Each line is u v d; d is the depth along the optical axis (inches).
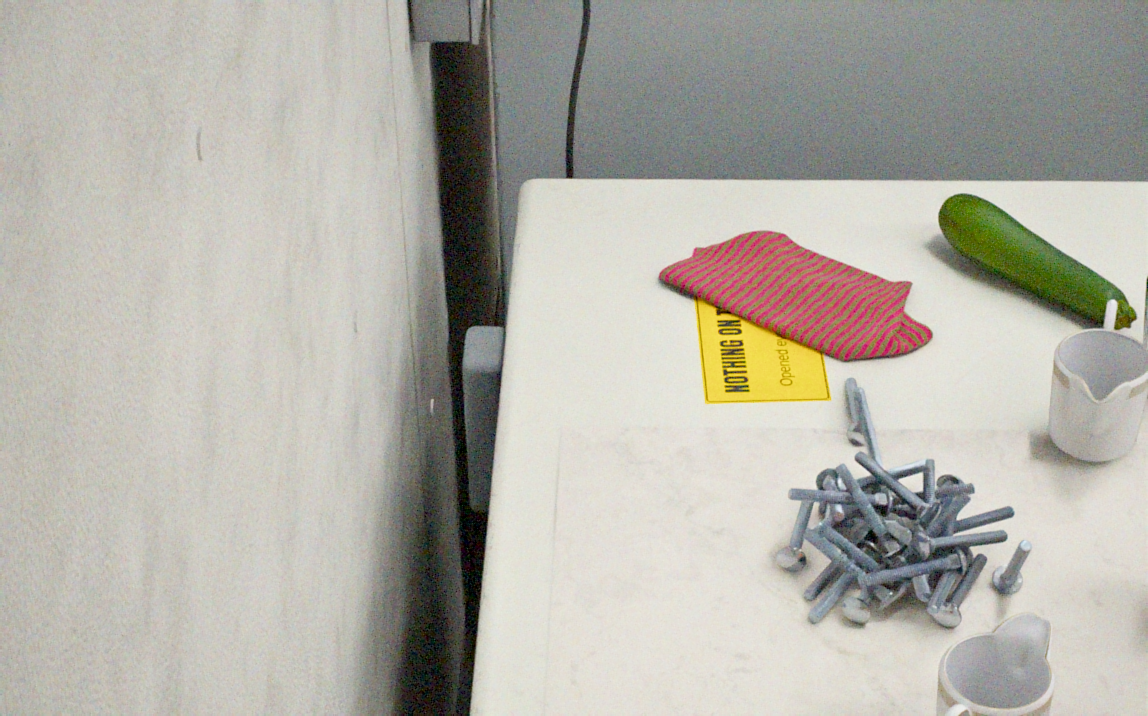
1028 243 74.79
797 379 72.02
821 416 70.59
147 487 38.73
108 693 36.06
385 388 72.68
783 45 84.06
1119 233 78.18
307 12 55.99
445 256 93.14
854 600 62.90
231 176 46.16
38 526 31.90
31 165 31.41
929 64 84.36
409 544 80.12
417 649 83.08
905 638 62.85
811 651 62.50
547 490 68.02
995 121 85.77
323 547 59.34
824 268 76.60
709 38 83.97
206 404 43.76
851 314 74.11
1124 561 65.17
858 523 65.45
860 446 69.35
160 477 39.74
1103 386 69.55
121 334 36.77
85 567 34.55
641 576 64.95
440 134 90.63
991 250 75.20
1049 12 82.90
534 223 79.15
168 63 40.15
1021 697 59.10
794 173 87.45
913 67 84.46
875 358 72.86
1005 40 83.66
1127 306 73.08
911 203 79.80
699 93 85.41
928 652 62.41
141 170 38.11
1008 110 85.46
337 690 62.15
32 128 31.45
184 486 41.77
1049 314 74.58
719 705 60.96
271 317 51.07
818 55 84.27
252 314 48.67
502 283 91.24
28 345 31.33
